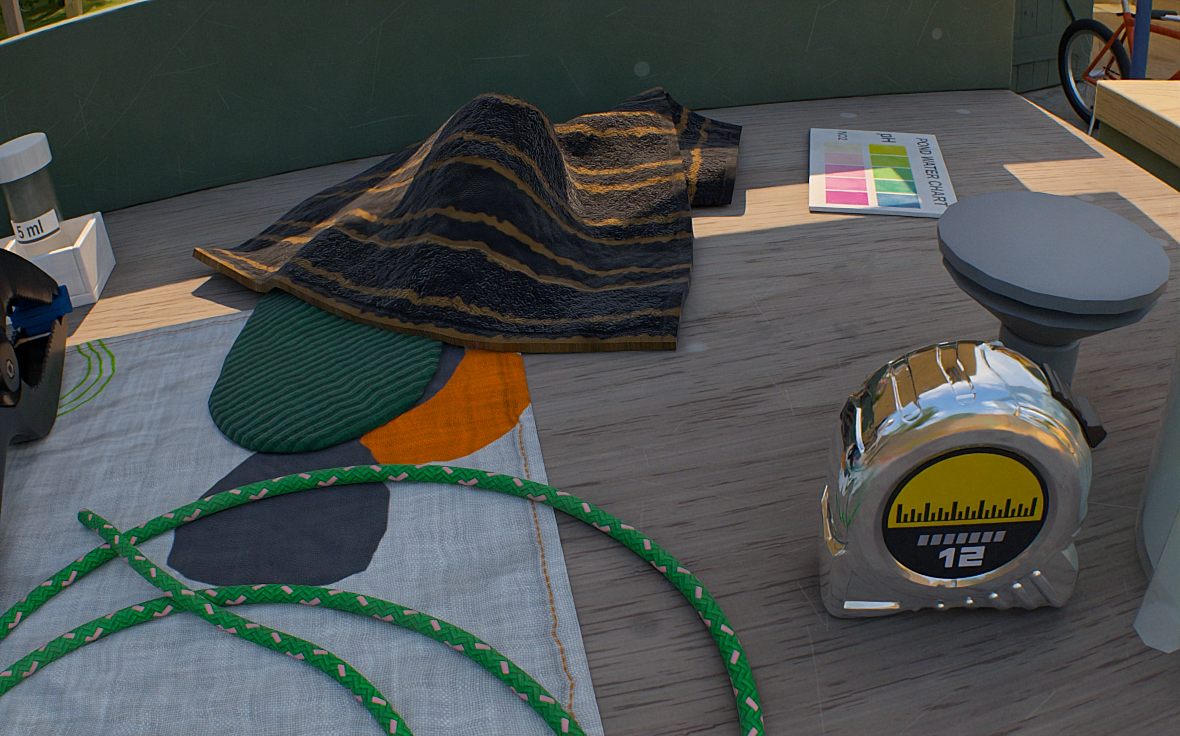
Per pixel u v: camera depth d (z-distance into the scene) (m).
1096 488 0.245
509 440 0.288
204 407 0.318
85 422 0.317
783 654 0.211
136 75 0.466
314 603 0.232
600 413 0.297
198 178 0.507
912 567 0.204
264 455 0.291
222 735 0.200
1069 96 3.090
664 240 0.383
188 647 0.224
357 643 0.223
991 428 0.179
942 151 0.467
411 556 0.248
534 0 0.488
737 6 0.507
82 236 0.397
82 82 0.460
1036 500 0.189
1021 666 0.198
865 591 0.211
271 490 0.271
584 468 0.275
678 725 0.198
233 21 0.462
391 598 0.236
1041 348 0.252
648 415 0.294
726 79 0.531
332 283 0.361
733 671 0.203
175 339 0.362
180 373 0.339
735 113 0.532
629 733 0.197
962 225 0.253
